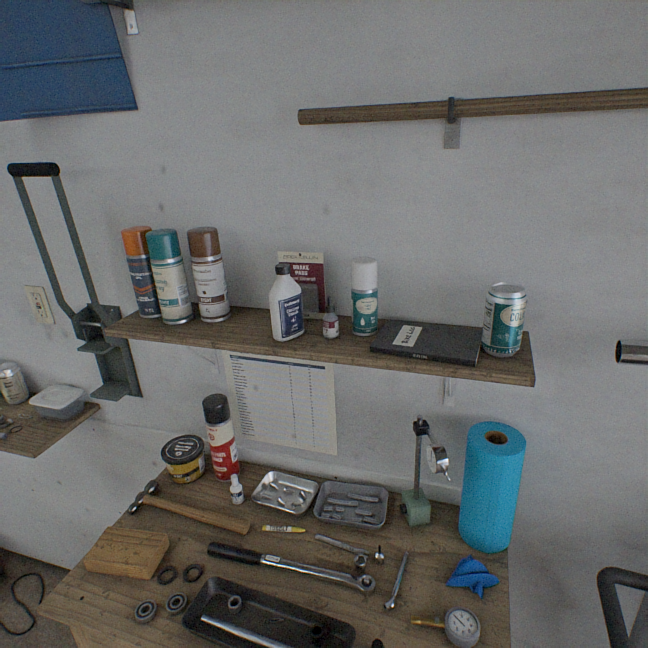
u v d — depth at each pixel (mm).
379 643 704
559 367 915
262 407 1209
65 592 956
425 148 826
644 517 993
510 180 804
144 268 1009
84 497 1647
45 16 908
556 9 691
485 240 859
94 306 1138
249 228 1005
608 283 823
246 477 1234
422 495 1075
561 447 986
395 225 901
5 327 1410
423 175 846
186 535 1071
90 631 892
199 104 925
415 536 1038
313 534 1056
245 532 1060
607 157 747
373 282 875
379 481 1174
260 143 918
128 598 936
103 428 1446
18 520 1874
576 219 797
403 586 930
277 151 914
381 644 703
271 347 891
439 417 1052
